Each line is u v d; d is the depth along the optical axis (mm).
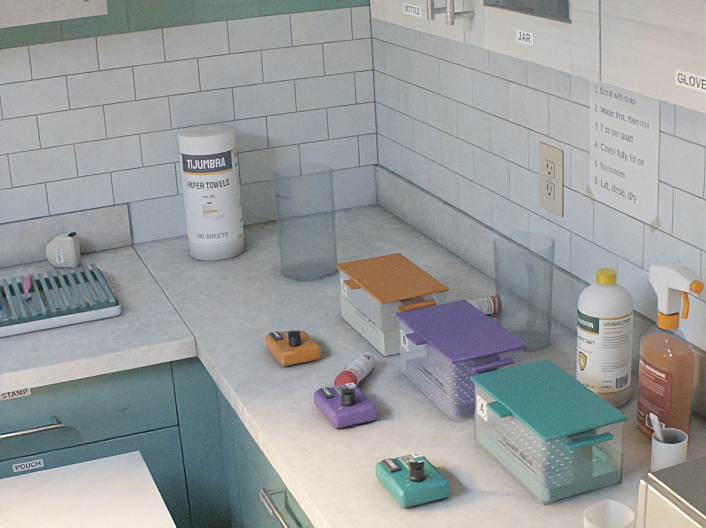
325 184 2866
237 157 2757
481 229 2384
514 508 1547
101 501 1915
